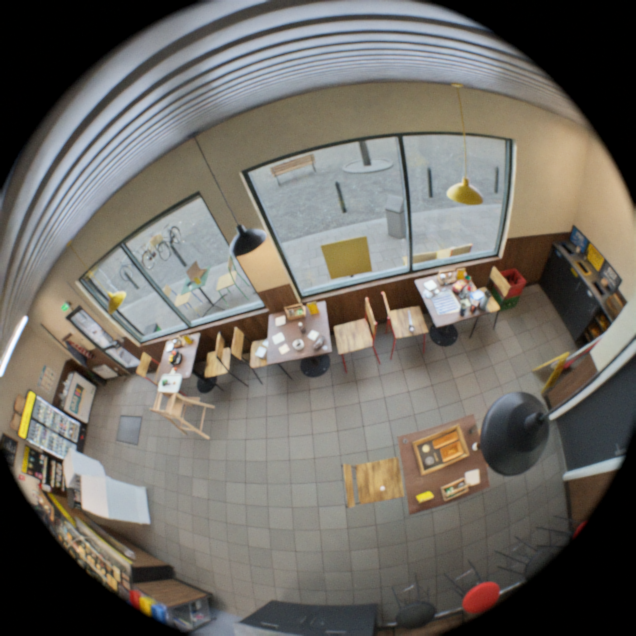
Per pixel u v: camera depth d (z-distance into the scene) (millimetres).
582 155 918
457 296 2371
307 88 899
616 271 1082
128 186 1507
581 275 1652
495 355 2508
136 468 2733
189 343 3073
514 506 1278
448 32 101
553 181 1434
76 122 83
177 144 1165
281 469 2446
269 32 125
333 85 984
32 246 282
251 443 2740
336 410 2762
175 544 1816
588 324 1662
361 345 2684
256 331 3289
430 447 1570
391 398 2661
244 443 2759
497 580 686
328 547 1706
